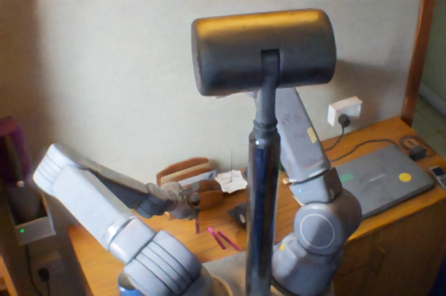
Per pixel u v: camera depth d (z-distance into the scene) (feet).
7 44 4.917
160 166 6.506
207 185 6.511
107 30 5.285
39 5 4.848
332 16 6.331
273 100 3.027
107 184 4.682
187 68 5.917
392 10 6.662
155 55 5.666
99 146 5.993
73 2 4.977
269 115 3.075
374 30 6.722
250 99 6.513
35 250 6.409
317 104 7.012
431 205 6.578
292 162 3.997
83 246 6.139
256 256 3.714
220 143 6.696
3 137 4.997
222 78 2.859
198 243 6.173
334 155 7.160
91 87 5.557
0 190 5.750
